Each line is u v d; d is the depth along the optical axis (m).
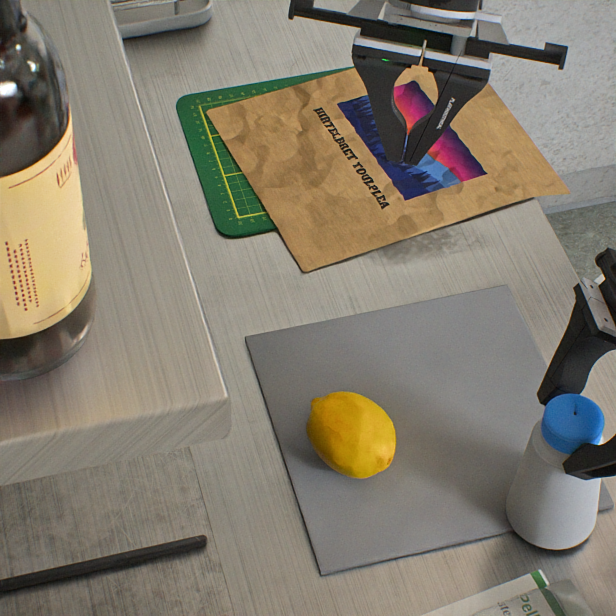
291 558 1.000
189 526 0.927
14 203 0.401
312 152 1.257
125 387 0.457
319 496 1.028
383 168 1.246
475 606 0.976
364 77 0.942
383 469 1.016
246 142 1.263
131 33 1.353
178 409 0.453
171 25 1.359
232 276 1.168
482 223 1.211
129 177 0.518
